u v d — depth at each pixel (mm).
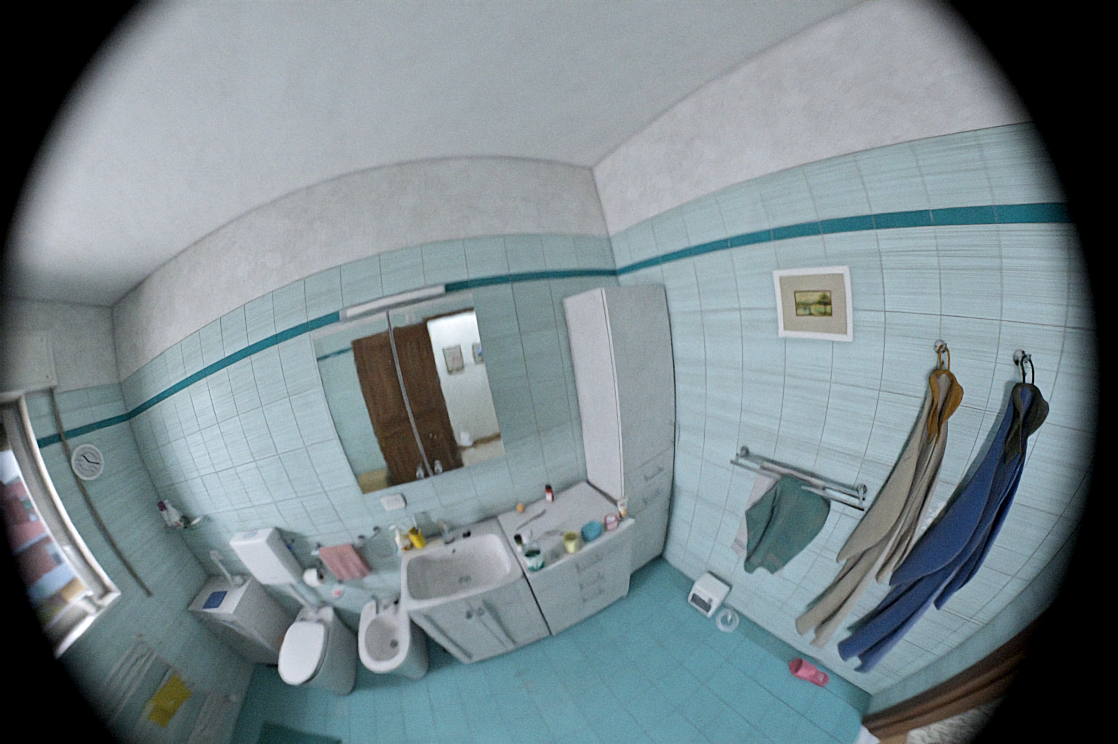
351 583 936
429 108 527
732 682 433
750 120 368
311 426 834
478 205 1027
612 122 769
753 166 477
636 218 1121
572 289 1295
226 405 575
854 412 401
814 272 441
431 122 613
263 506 689
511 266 1145
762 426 790
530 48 329
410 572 897
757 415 809
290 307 720
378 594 1015
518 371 1236
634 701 546
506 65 397
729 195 628
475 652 849
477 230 1052
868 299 295
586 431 1391
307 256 718
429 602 713
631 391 1093
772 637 545
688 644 784
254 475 670
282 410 754
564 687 712
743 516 837
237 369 602
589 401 1288
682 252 955
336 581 885
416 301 991
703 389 1066
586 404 1323
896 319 216
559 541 1036
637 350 1078
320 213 696
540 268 1206
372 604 961
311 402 827
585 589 1046
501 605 862
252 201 437
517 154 1015
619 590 1190
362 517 972
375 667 546
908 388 202
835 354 453
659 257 1088
